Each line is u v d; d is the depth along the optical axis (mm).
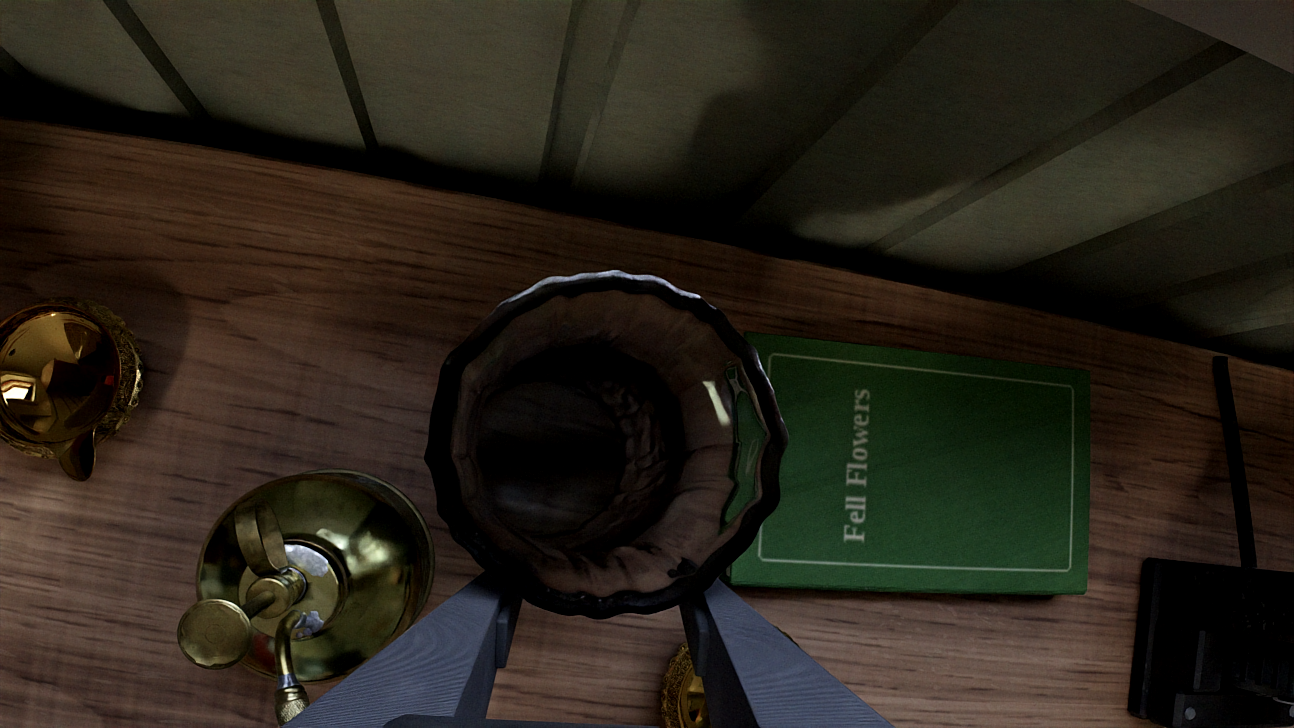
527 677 325
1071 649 378
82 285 307
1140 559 393
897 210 353
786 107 275
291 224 328
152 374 309
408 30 256
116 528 299
